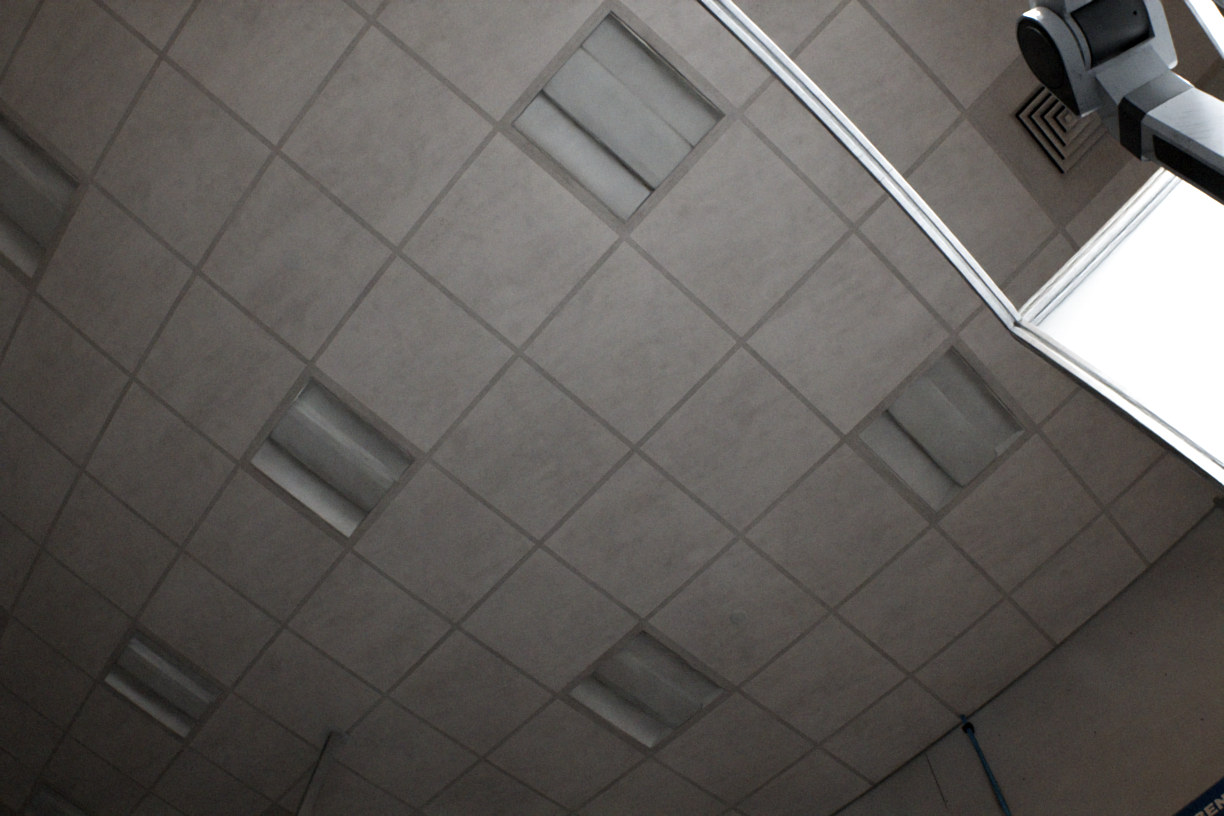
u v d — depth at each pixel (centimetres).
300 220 295.6
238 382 321.2
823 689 377.5
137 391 323.3
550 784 404.5
